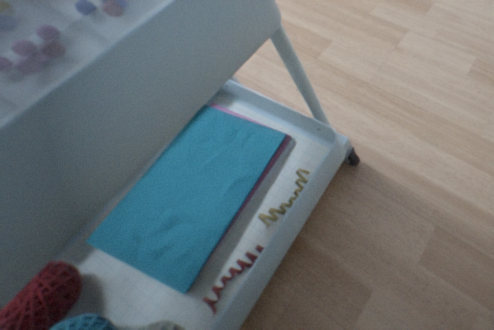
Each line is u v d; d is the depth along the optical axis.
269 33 0.252
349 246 0.518
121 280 0.421
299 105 0.683
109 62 0.156
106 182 0.176
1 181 0.135
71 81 0.145
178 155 0.503
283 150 0.518
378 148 0.619
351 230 0.533
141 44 0.167
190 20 0.187
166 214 0.449
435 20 0.824
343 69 0.738
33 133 0.139
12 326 0.346
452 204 0.552
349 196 0.566
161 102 0.189
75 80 0.146
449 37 0.787
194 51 0.197
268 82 0.722
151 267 0.410
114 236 0.433
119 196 0.488
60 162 0.152
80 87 0.149
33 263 0.157
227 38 0.216
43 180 0.149
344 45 0.782
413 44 0.777
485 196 0.558
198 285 0.415
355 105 0.679
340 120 0.658
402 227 0.533
